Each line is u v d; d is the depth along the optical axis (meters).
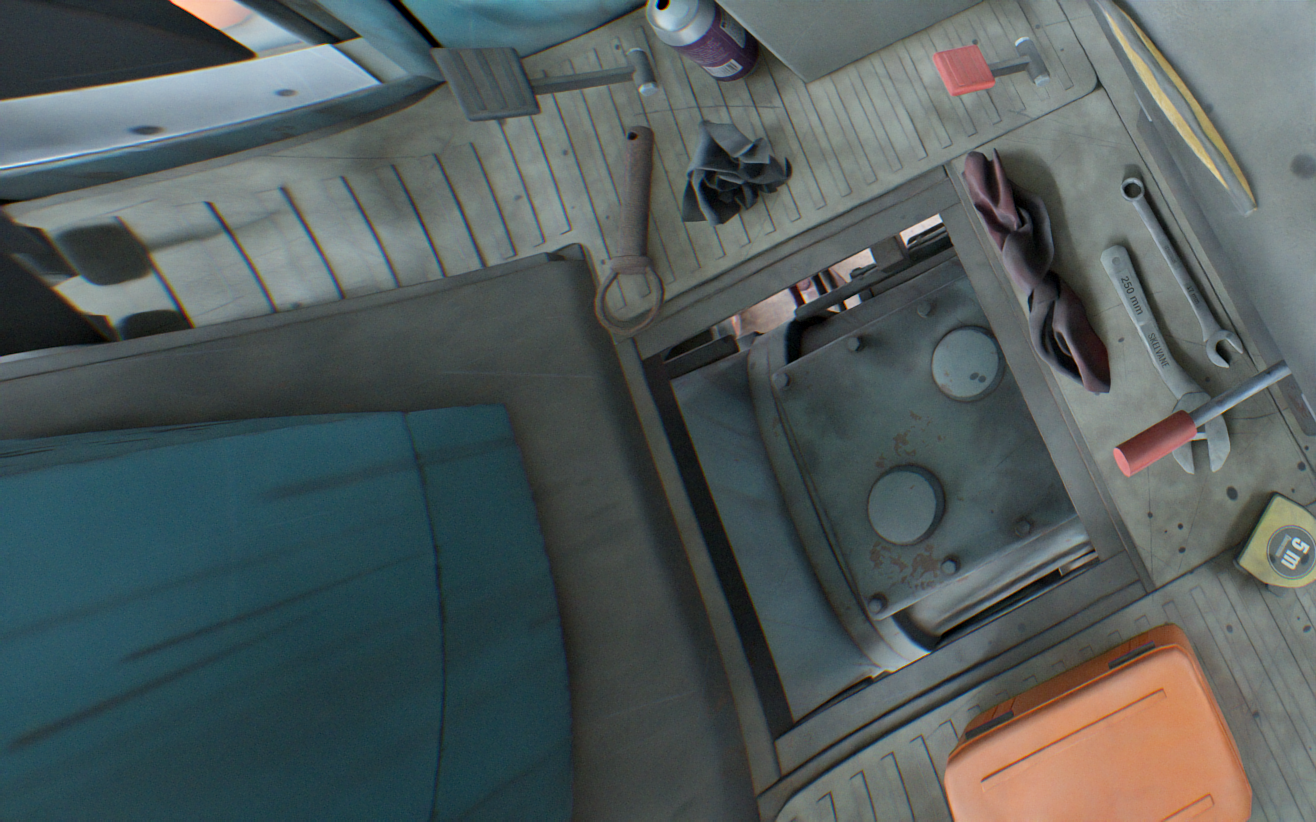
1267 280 0.362
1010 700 0.684
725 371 0.983
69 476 0.539
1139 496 0.740
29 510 0.529
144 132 0.812
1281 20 0.371
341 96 0.824
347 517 0.586
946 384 0.932
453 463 0.644
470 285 0.744
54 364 0.690
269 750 0.540
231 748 0.533
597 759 0.656
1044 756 0.610
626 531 0.707
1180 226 0.802
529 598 0.648
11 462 0.562
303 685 0.551
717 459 0.888
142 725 0.521
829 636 0.884
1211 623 0.711
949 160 0.820
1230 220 0.370
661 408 0.775
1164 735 0.615
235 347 0.700
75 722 0.513
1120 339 0.774
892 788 0.680
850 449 0.935
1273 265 0.358
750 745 0.696
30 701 0.509
